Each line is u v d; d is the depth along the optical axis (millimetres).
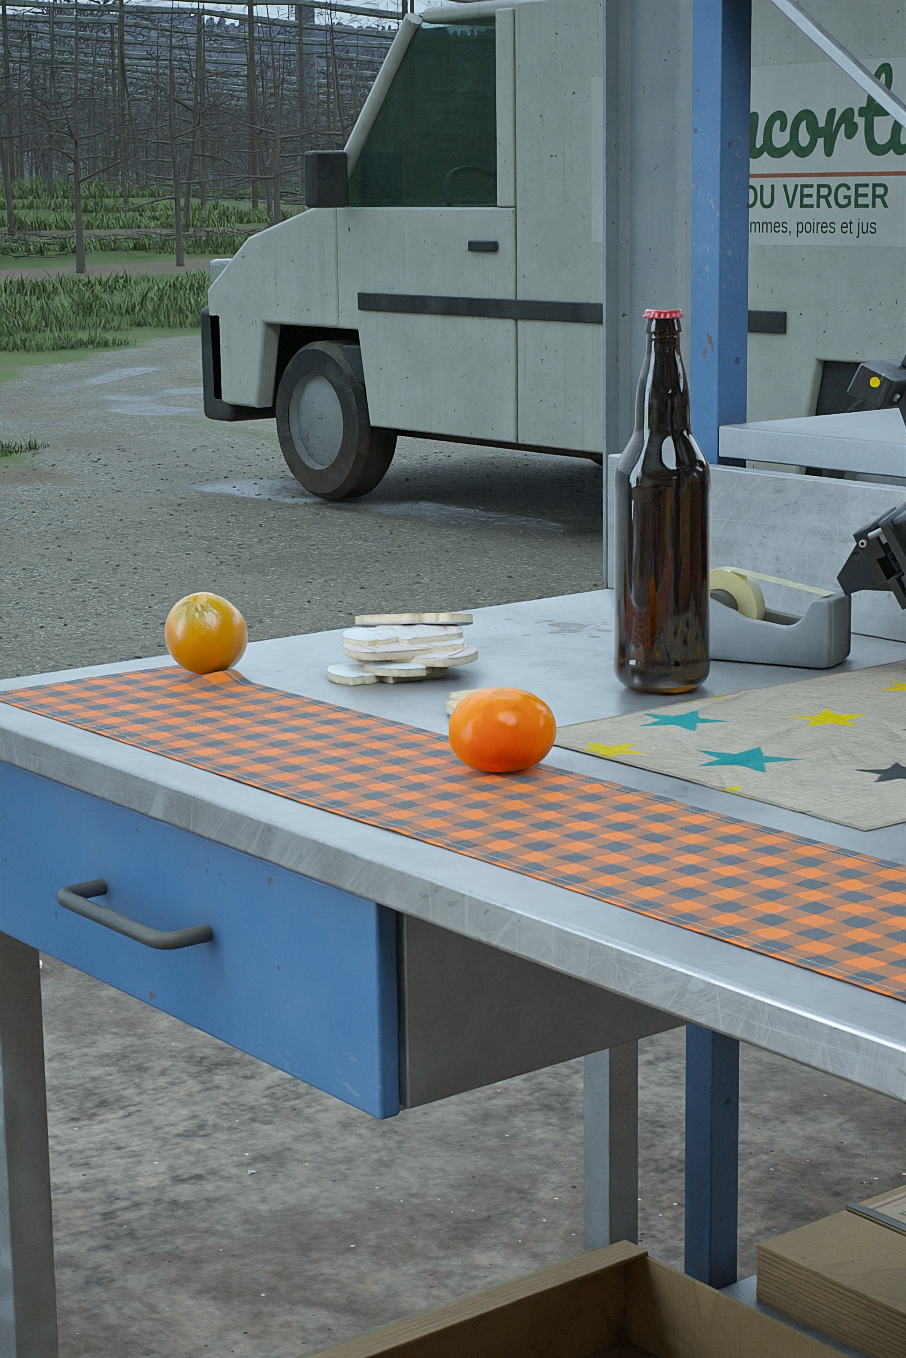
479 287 8913
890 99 2024
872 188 7343
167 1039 3689
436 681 1898
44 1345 1982
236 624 1907
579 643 2047
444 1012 1474
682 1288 2125
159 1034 3711
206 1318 2779
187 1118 3375
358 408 9675
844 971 1187
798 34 7499
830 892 1319
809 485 2092
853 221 7421
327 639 2080
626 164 5951
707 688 1859
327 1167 3201
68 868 1740
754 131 7701
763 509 2140
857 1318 2301
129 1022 3767
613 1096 2349
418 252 9176
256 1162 3220
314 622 7191
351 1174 3177
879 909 1287
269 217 31038
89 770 1670
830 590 2089
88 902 1645
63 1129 3342
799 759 1622
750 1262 2904
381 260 9369
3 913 1835
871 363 1847
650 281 5949
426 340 9210
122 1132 3329
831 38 2073
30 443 12235
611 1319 2180
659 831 1448
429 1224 3021
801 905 1295
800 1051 1144
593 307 8408
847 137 7395
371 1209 3068
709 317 2247
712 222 2227
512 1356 2110
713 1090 2392
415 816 1489
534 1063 1527
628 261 5998
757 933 1249
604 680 1894
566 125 8411
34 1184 1952
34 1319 1972
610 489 2299
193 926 1609
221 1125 3349
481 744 1569
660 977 1218
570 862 1385
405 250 9239
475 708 1578
